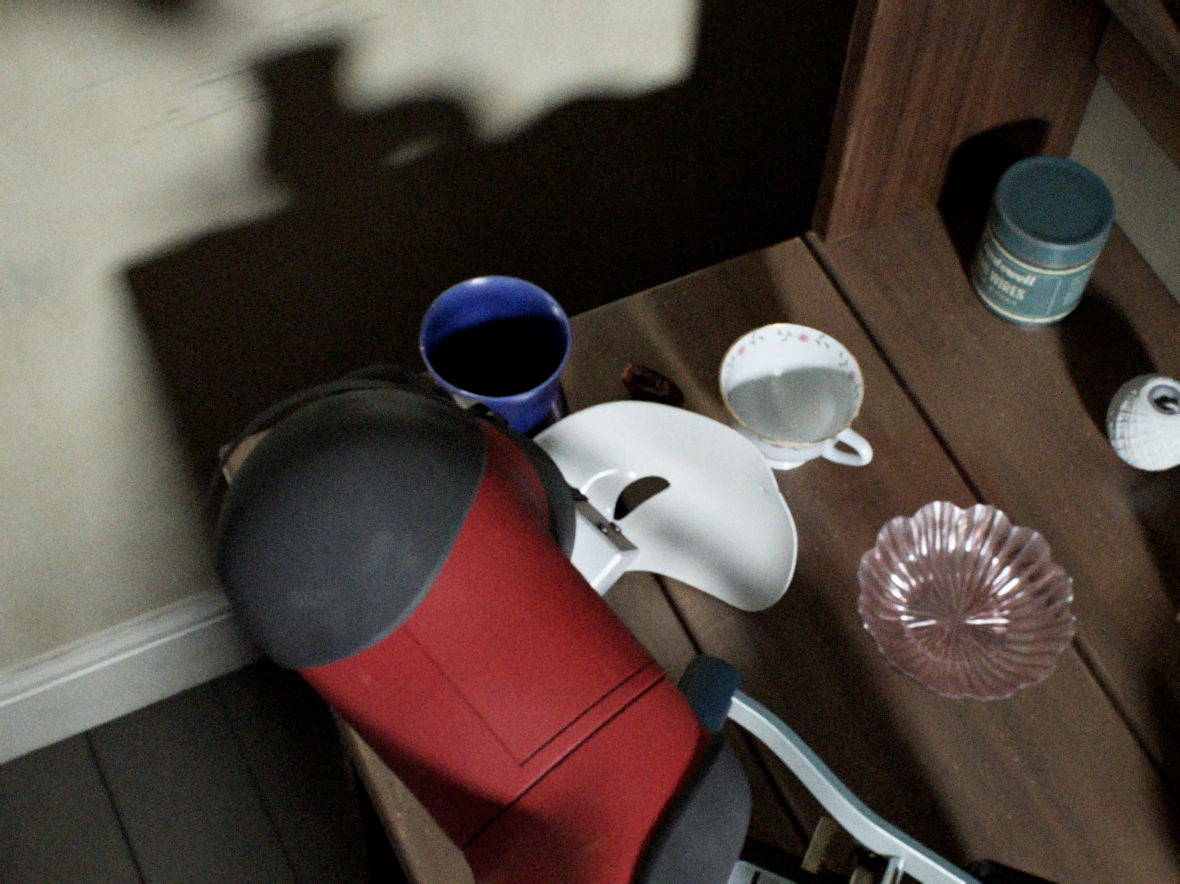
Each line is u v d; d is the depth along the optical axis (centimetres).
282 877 181.2
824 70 158.6
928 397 121.5
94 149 127.3
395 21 130.9
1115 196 129.7
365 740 58.8
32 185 127.3
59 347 142.0
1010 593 114.4
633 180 158.8
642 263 169.5
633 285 171.7
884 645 112.2
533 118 146.3
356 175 142.1
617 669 57.2
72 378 145.7
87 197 130.7
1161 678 111.9
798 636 112.2
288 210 141.7
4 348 139.2
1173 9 85.9
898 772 108.0
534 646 56.3
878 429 120.1
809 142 166.2
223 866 181.5
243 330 150.8
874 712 109.9
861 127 117.8
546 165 151.8
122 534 165.9
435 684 56.1
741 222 171.5
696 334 123.1
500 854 56.1
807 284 125.7
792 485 117.6
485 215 153.4
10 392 143.5
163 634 180.3
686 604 112.9
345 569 55.8
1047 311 123.2
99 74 122.1
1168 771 108.9
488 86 140.9
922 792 107.4
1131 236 129.7
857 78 114.1
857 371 115.0
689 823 55.6
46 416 147.9
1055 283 120.7
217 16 122.9
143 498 163.0
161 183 133.0
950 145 124.3
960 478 118.5
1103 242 119.5
